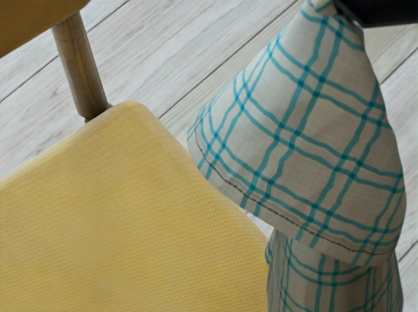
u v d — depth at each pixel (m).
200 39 1.458
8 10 0.647
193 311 0.719
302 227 0.436
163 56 1.446
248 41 1.452
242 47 1.447
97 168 0.791
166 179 0.781
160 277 0.736
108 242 0.755
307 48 0.384
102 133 0.809
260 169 0.430
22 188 0.786
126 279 0.737
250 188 0.437
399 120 1.358
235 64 1.429
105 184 0.783
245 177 0.436
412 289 1.220
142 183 0.781
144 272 0.739
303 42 0.384
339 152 0.409
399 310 0.569
